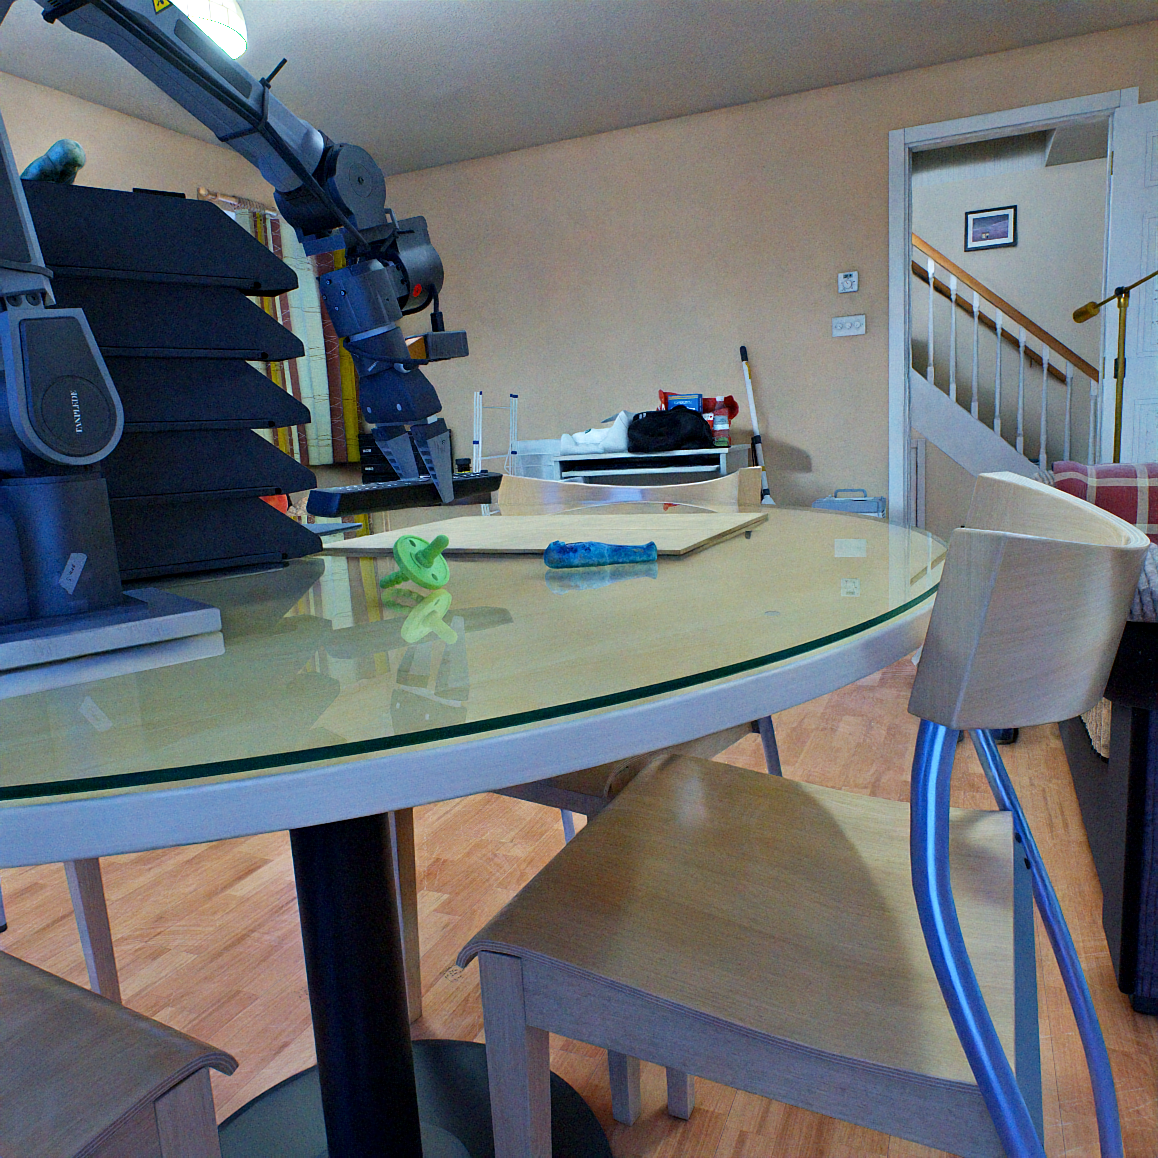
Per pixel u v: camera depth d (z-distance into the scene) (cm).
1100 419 376.9
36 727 39.8
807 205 404.1
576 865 80.9
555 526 101.1
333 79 352.7
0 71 327.3
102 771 33.7
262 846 197.1
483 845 191.3
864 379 407.7
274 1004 140.8
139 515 80.0
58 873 189.9
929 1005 63.0
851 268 401.5
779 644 46.7
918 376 513.0
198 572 88.5
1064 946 92.5
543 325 465.4
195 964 153.1
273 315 436.6
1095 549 50.1
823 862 83.4
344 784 32.8
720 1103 114.8
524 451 468.3
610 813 91.7
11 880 188.0
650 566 75.3
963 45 355.9
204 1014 139.3
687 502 141.2
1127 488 242.3
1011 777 210.2
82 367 52.0
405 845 129.9
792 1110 113.0
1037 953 142.3
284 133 66.0
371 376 77.9
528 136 433.9
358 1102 94.3
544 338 466.4
